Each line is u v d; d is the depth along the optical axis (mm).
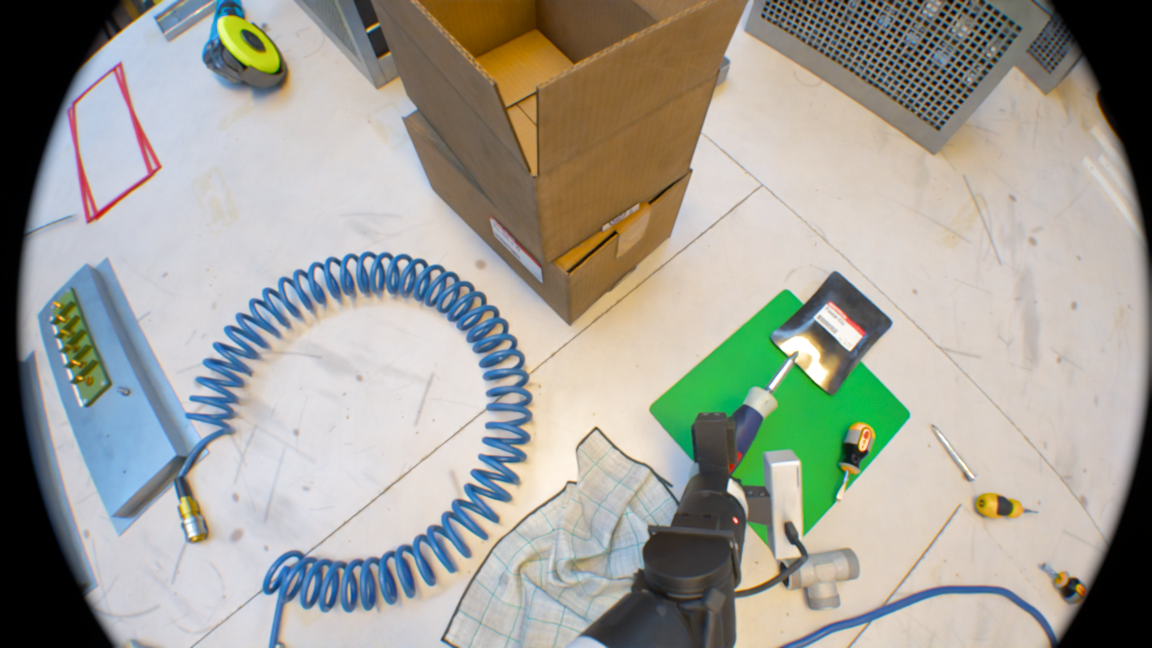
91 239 691
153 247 685
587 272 545
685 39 338
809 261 690
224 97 792
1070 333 659
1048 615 513
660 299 666
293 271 673
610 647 251
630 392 620
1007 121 806
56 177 740
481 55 610
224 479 571
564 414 609
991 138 788
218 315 648
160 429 561
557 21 580
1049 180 762
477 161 485
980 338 653
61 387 574
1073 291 684
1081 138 807
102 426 558
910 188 741
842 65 772
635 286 672
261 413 602
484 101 332
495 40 604
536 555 543
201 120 774
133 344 628
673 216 636
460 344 639
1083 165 775
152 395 592
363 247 687
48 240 691
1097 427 607
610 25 500
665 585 292
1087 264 703
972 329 658
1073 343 653
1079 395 624
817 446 595
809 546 557
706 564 294
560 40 601
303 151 747
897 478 585
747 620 529
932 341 652
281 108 780
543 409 611
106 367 586
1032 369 638
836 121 785
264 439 590
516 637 519
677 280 676
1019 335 656
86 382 562
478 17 561
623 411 611
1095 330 661
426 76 458
